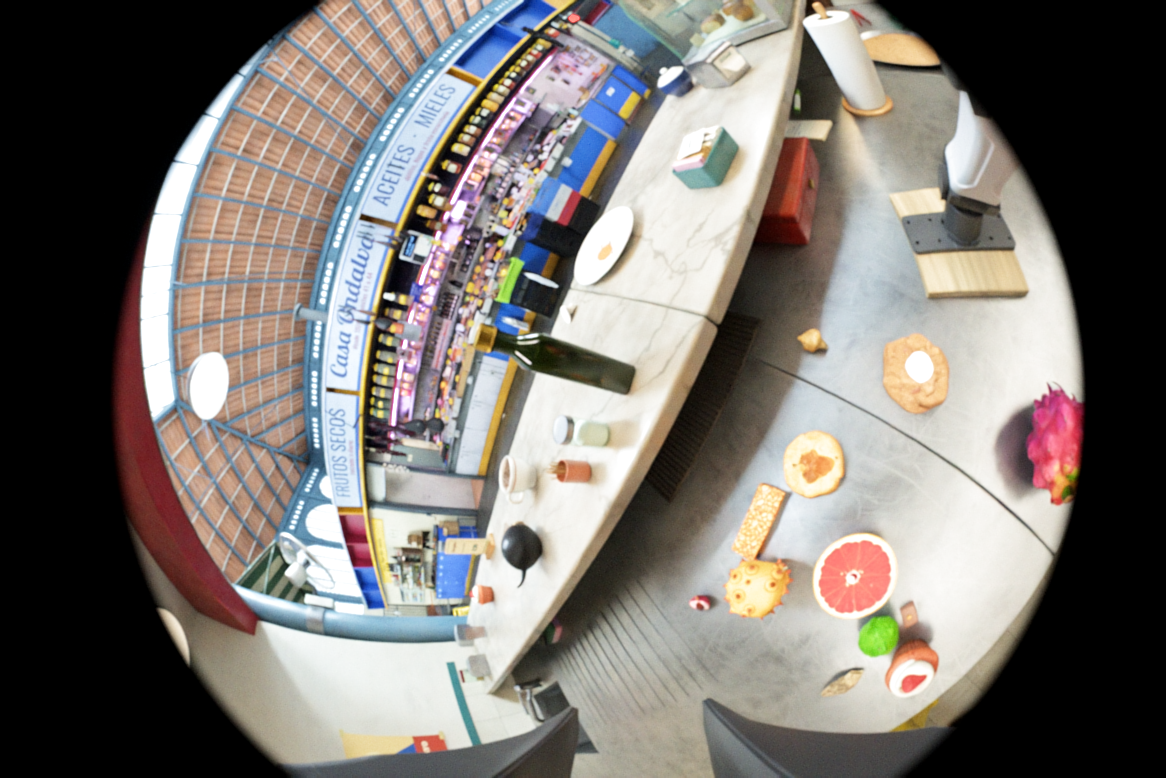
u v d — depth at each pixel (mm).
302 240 4621
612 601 534
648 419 332
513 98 2407
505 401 4515
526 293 3268
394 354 3139
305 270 5448
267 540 3977
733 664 273
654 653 396
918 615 94
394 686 541
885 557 150
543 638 720
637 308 389
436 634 930
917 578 120
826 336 298
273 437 5769
